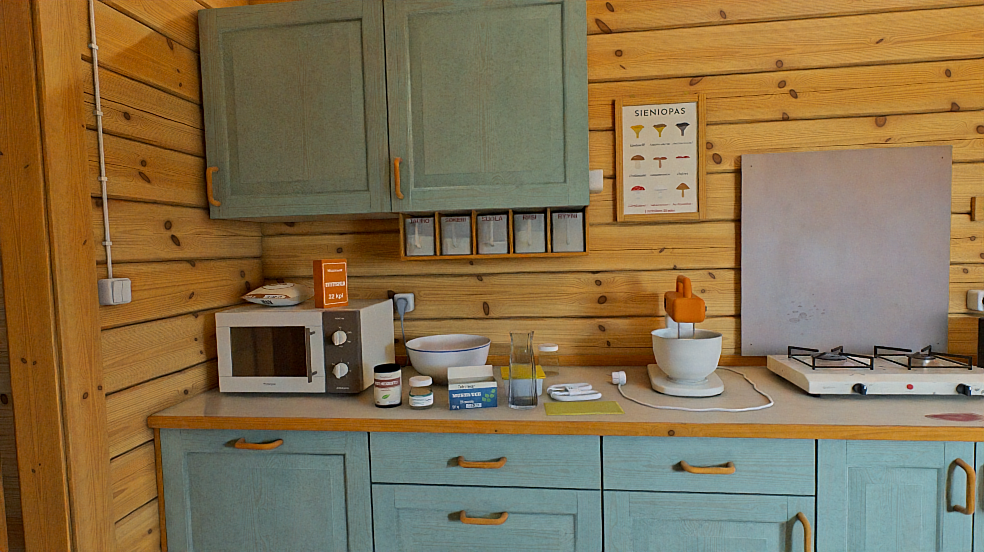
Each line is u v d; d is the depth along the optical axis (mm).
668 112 1750
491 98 1511
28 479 1171
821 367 1450
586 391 1462
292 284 1710
